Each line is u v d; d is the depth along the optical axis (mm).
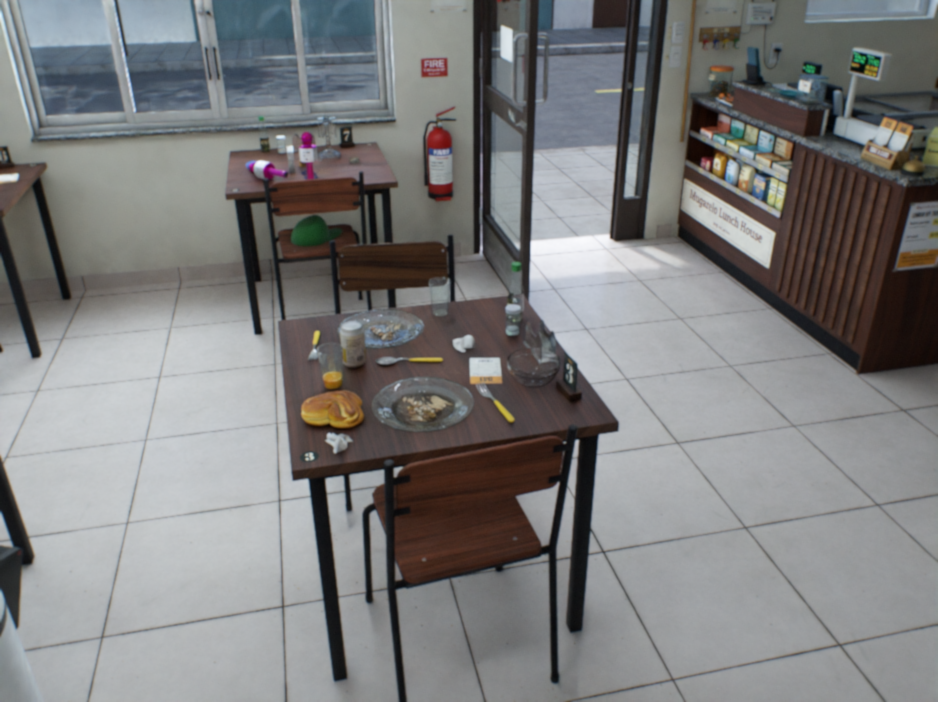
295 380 2169
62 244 4429
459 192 4811
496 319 2495
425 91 4493
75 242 4440
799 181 3921
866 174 3474
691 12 4603
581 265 4852
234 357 3850
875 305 3509
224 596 2485
